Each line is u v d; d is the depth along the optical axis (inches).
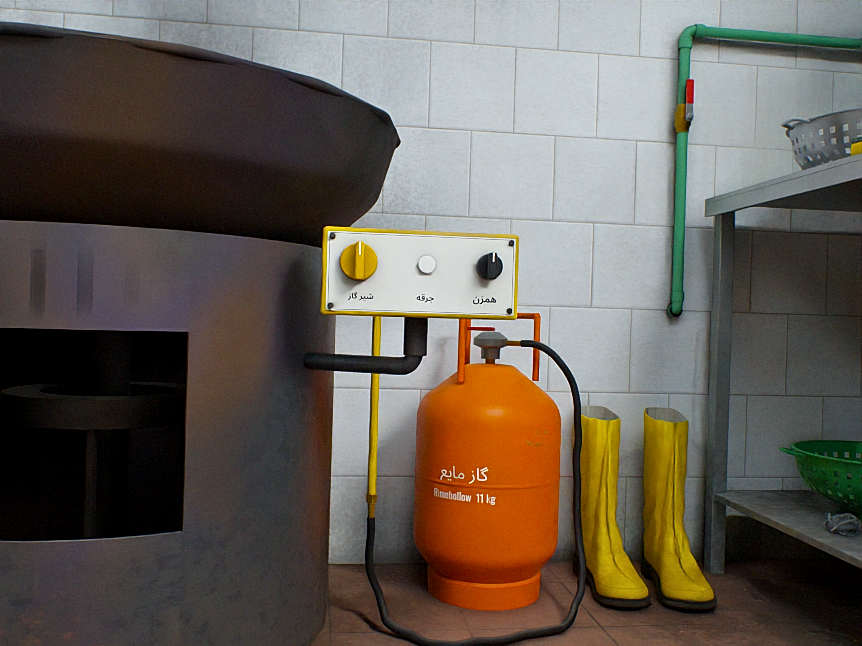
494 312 40.54
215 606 39.32
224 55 35.25
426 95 73.10
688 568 65.97
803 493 73.63
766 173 77.59
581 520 70.51
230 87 35.80
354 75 72.22
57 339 59.40
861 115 61.14
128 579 36.98
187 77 34.71
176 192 37.26
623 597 62.48
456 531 61.20
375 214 72.56
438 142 73.28
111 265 36.49
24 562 35.76
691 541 76.85
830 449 71.99
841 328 78.77
